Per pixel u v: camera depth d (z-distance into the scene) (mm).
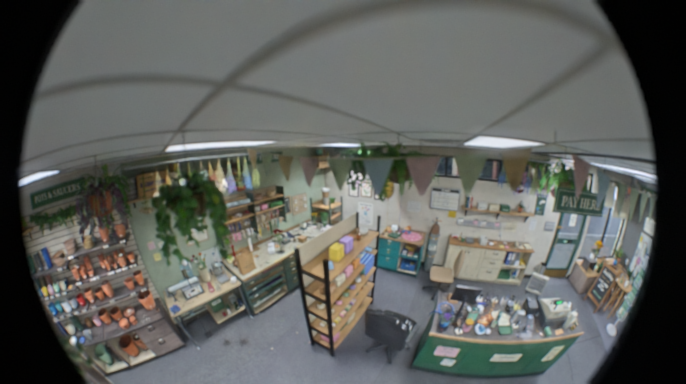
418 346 1773
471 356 1024
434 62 223
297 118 743
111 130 259
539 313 828
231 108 462
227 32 134
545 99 195
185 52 139
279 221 3459
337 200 4832
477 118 551
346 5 120
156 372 635
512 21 71
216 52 168
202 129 698
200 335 1679
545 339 504
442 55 195
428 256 3504
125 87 131
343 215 4811
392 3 108
